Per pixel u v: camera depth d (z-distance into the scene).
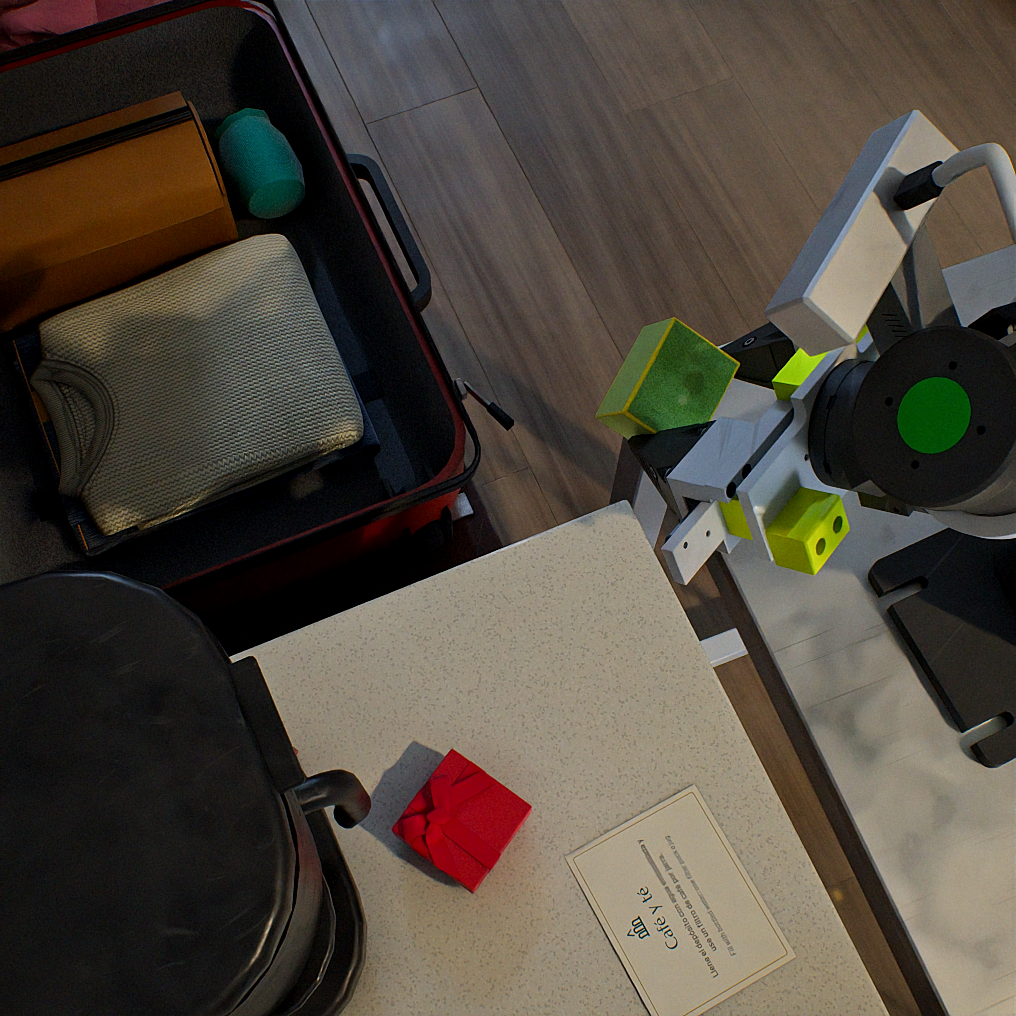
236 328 1.096
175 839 0.431
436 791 0.677
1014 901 0.686
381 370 1.166
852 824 0.702
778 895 0.689
